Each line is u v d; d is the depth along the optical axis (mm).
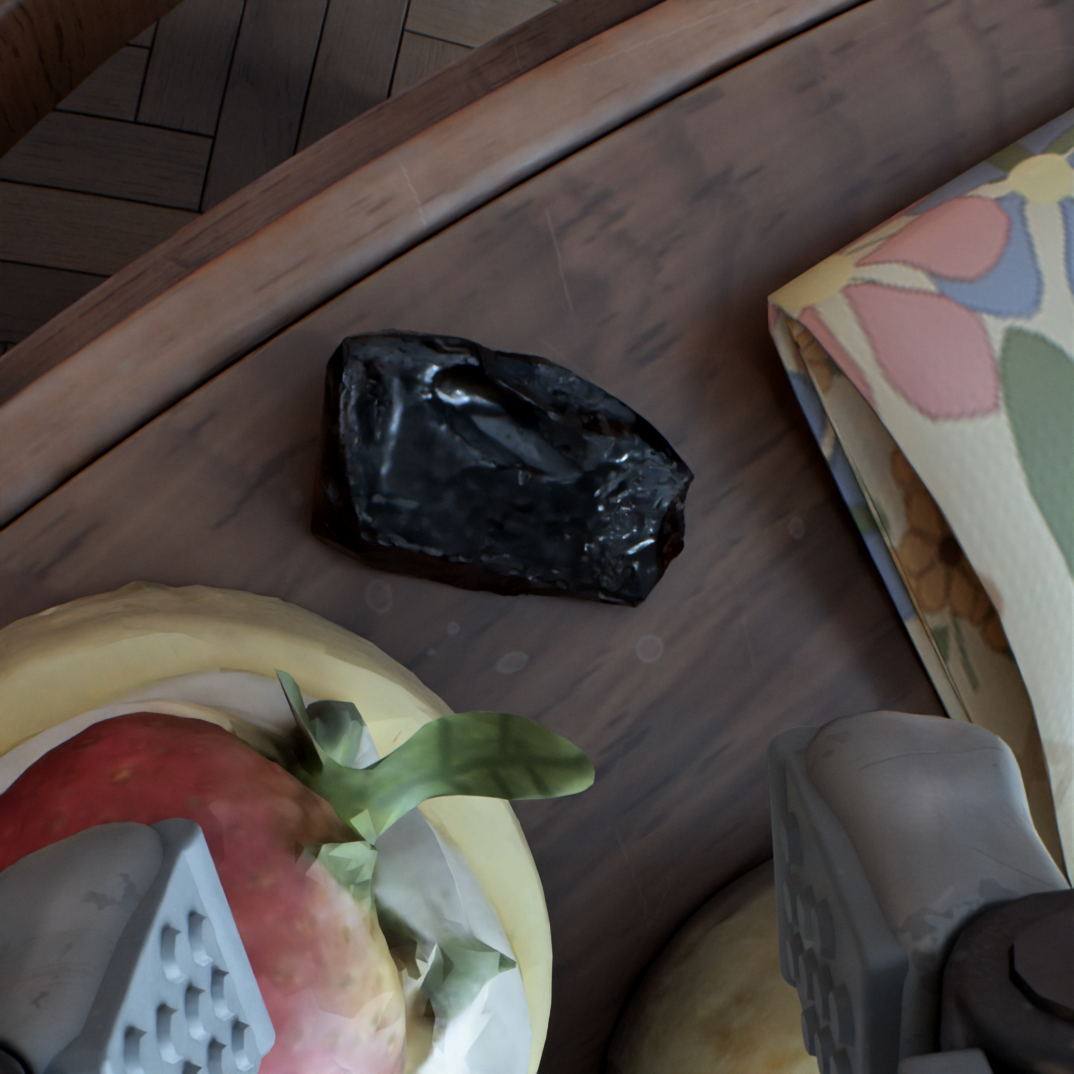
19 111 251
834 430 154
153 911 71
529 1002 136
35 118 259
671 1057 164
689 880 178
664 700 169
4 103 243
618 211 147
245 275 138
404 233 142
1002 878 61
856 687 176
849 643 174
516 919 133
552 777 103
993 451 146
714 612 167
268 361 142
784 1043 151
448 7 756
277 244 138
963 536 148
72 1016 64
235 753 100
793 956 77
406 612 156
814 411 155
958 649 174
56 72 249
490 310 147
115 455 140
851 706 177
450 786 110
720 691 171
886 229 144
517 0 766
